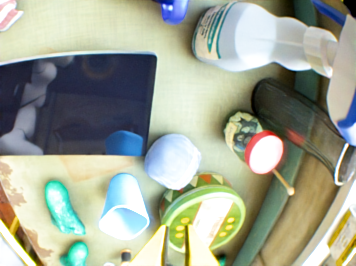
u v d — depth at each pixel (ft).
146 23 0.794
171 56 0.880
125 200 1.005
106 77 0.734
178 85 0.960
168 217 1.170
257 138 0.782
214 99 0.987
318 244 0.710
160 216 1.331
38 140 0.991
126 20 0.789
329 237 0.678
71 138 0.982
